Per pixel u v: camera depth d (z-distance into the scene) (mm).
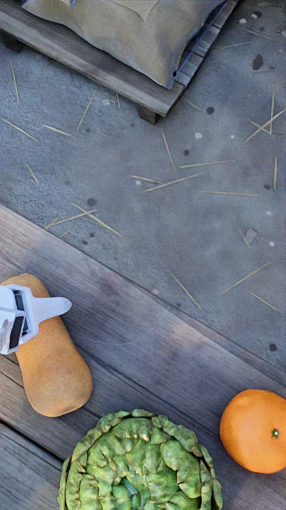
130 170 1755
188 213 1720
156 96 1709
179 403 603
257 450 547
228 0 1739
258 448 547
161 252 1689
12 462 587
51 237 649
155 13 1598
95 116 1801
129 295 633
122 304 630
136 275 1670
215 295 1657
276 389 608
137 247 1692
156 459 497
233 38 1878
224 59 1857
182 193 1737
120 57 1693
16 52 1858
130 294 633
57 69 1843
